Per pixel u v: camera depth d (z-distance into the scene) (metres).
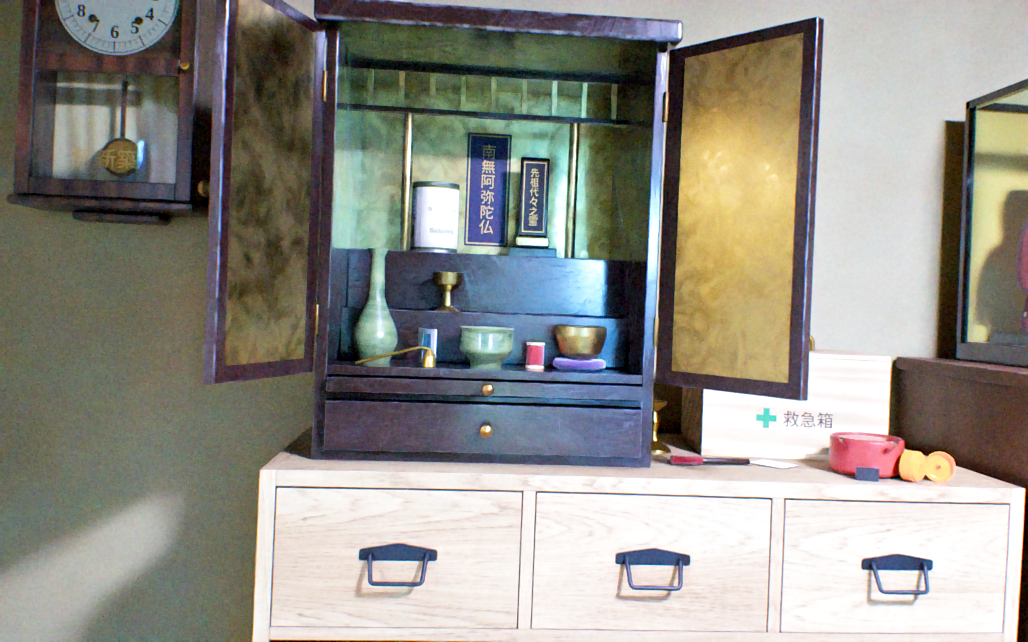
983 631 1.303
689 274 1.300
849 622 1.287
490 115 1.521
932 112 1.774
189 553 1.667
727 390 1.249
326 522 1.228
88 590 1.653
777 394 1.193
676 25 1.312
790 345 1.181
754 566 1.276
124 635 1.659
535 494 1.251
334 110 1.305
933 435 1.628
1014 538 1.306
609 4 1.722
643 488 1.262
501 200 1.667
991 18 1.783
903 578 1.293
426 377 1.449
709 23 1.738
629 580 1.239
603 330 1.388
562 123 1.546
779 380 1.190
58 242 1.646
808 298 1.172
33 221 1.642
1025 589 1.344
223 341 1.090
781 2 1.749
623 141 1.583
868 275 1.766
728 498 1.273
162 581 1.664
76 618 1.652
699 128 1.295
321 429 1.306
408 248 1.520
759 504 1.276
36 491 1.645
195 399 1.666
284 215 1.209
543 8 1.713
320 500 1.227
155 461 1.661
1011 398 1.403
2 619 1.641
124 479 1.657
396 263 1.508
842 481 1.308
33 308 1.643
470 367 1.362
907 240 1.771
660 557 1.264
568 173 1.542
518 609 1.251
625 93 1.583
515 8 1.708
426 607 1.240
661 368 1.334
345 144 1.418
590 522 1.257
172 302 1.662
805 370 1.172
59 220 1.645
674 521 1.266
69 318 1.648
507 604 1.248
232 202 1.095
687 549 1.268
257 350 1.159
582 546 1.256
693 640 1.269
